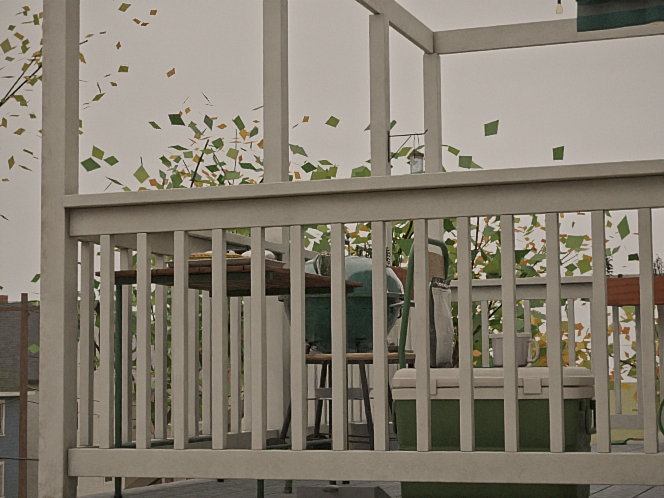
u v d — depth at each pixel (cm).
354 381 716.9
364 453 412.5
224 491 483.8
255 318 427.8
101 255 447.4
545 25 846.1
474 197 407.5
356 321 555.7
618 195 393.6
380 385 412.7
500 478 398.3
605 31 833.6
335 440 416.0
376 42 769.9
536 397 407.3
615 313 818.4
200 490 489.7
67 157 453.0
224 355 432.0
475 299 847.0
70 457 445.1
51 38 457.0
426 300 410.6
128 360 491.0
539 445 407.3
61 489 442.4
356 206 419.5
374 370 413.7
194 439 509.8
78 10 463.2
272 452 422.2
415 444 419.7
